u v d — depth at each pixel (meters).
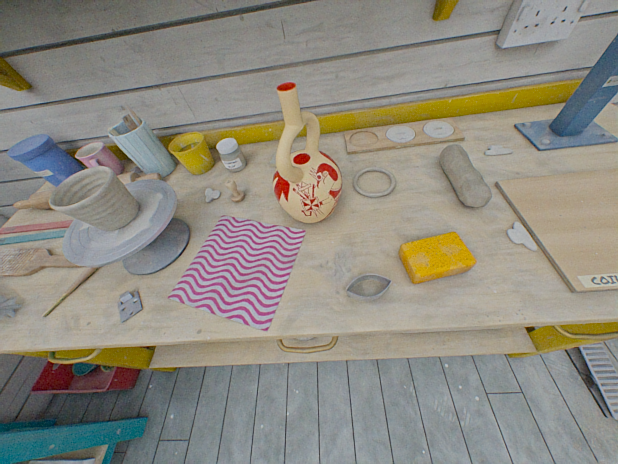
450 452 0.892
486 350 0.906
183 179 0.702
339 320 0.402
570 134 0.582
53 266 0.551
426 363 1.070
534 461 0.851
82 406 1.147
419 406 0.984
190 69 0.611
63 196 0.407
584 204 0.461
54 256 0.564
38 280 0.541
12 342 0.457
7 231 0.654
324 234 0.514
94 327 0.453
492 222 0.478
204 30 0.547
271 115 0.716
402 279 0.431
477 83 0.660
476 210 0.500
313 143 0.455
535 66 0.624
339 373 1.091
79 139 0.769
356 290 0.430
